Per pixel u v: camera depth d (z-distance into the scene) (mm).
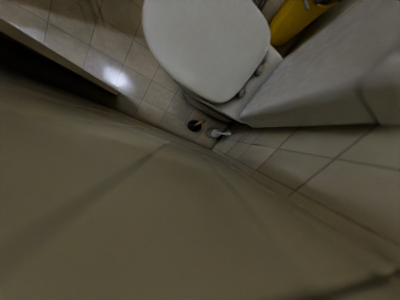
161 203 67
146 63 641
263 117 359
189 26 302
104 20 540
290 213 156
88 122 171
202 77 363
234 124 865
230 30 321
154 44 308
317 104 205
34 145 69
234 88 397
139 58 625
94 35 556
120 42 583
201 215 72
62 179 54
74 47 562
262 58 375
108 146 115
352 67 164
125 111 731
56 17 510
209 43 326
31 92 206
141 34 584
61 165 63
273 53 408
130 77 656
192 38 314
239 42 338
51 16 506
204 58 340
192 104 751
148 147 177
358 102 166
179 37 308
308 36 648
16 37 266
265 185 308
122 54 605
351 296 60
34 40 291
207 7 292
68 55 570
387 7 171
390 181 166
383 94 138
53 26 520
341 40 213
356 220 172
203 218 70
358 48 173
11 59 542
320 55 241
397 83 124
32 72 574
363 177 189
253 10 314
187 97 661
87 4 509
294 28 589
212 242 56
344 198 194
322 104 200
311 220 167
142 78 669
